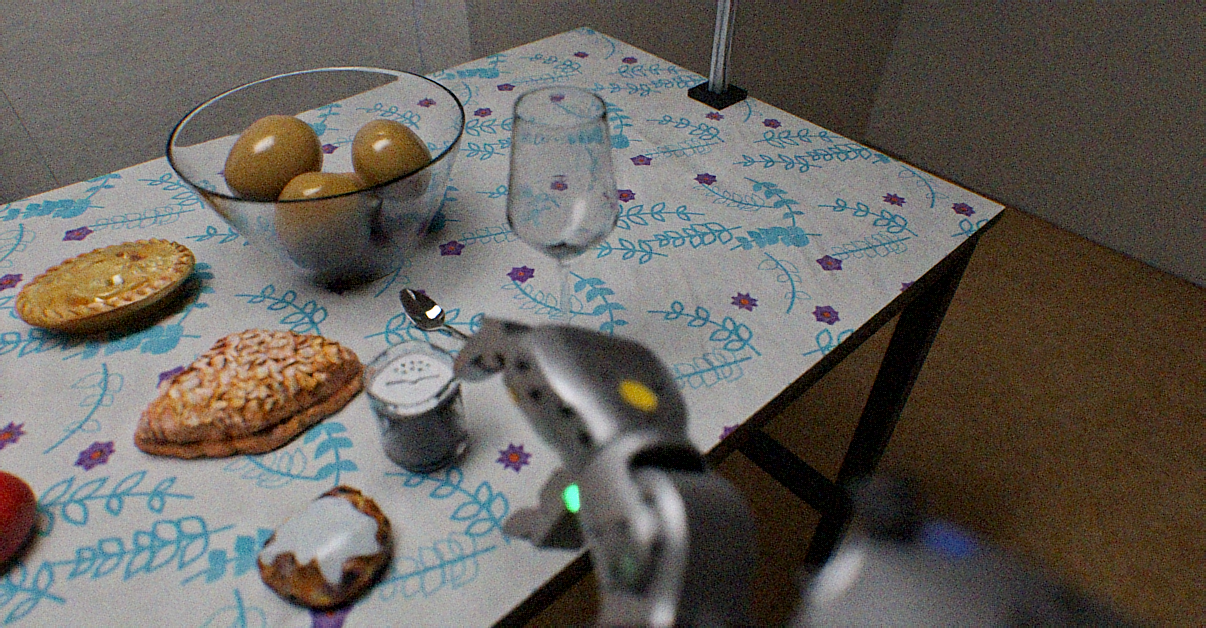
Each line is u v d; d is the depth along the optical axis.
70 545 0.479
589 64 1.085
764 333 0.650
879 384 1.011
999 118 2.244
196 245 0.728
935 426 1.630
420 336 0.637
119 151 1.174
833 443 1.588
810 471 1.261
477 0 1.264
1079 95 2.053
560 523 0.342
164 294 0.630
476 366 0.407
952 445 1.591
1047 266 2.092
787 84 2.087
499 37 1.335
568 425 0.312
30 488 0.480
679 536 0.256
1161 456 1.580
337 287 0.684
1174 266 2.067
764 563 1.369
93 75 1.099
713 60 0.971
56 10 1.031
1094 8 1.936
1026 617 0.138
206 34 1.173
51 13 1.029
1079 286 2.025
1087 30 1.970
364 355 0.617
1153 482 1.528
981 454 1.573
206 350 0.617
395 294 0.678
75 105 1.103
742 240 0.756
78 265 0.635
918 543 0.163
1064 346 1.838
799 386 0.625
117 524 0.491
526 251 0.733
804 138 0.927
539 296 0.681
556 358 0.328
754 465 1.540
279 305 0.663
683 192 0.823
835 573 0.164
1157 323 1.913
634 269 0.715
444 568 0.473
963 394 1.706
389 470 0.530
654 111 0.973
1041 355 1.811
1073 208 2.200
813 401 1.679
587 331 0.361
